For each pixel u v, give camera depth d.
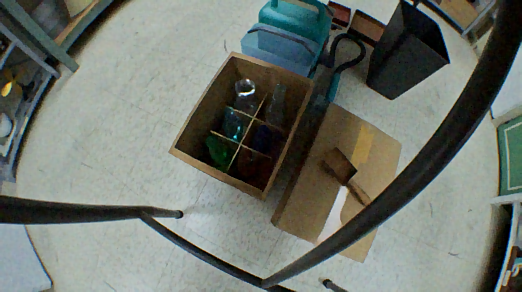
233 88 0.616
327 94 0.658
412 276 0.531
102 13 0.955
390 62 0.540
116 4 0.971
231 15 0.847
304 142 0.673
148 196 0.623
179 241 0.270
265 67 0.476
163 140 0.675
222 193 0.630
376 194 0.482
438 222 0.584
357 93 0.728
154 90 0.731
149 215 0.286
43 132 0.695
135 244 0.577
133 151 0.665
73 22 0.652
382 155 0.511
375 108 0.712
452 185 0.624
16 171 0.628
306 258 0.154
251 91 0.629
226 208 0.618
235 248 0.585
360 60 0.751
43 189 0.611
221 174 0.405
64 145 0.673
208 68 0.754
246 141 0.609
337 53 0.782
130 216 0.250
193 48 0.786
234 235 0.596
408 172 0.076
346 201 0.479
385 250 0.570
